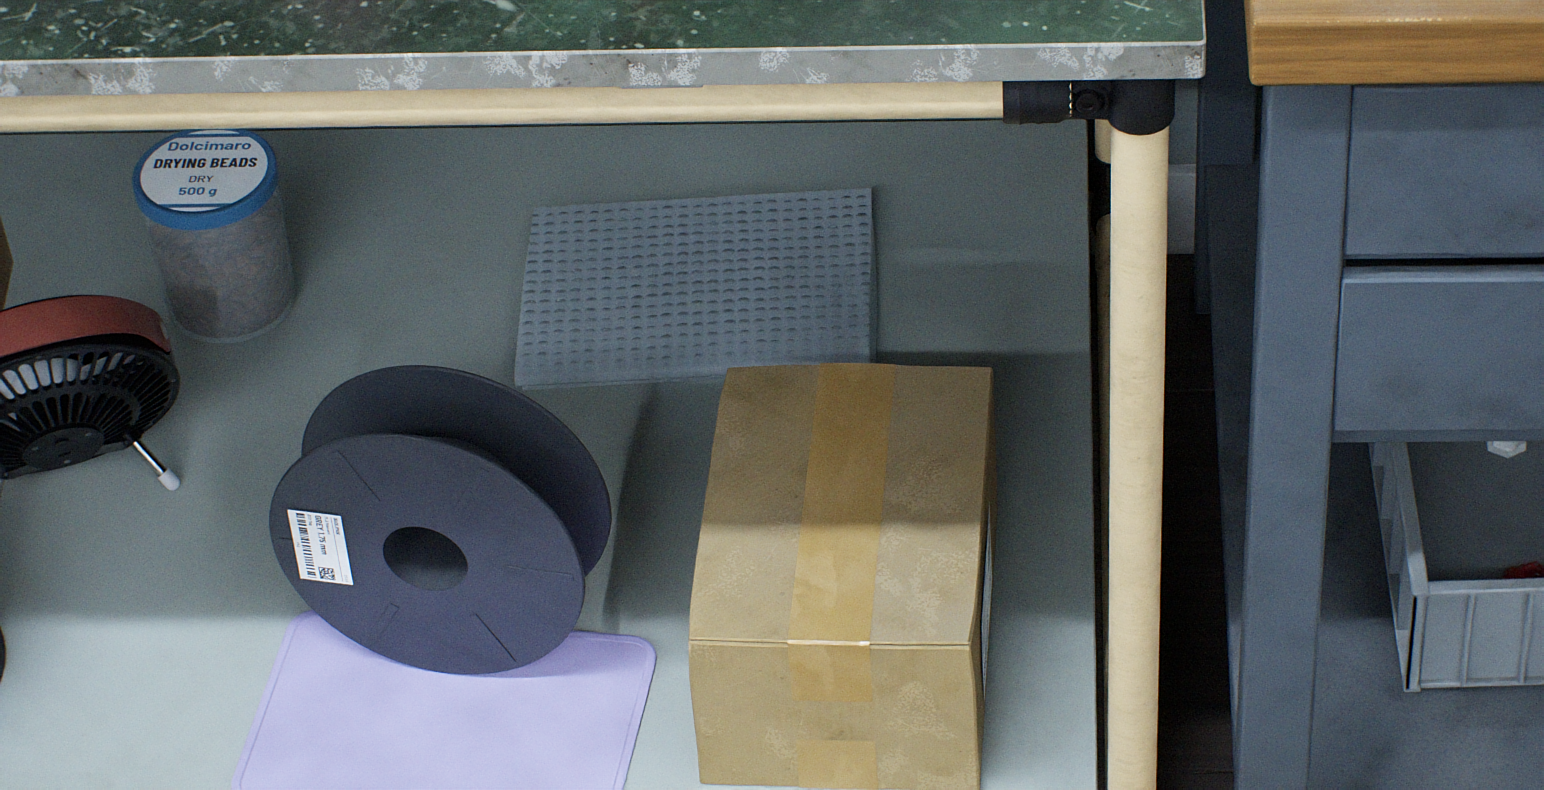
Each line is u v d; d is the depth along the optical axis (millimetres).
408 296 2520
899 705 2109
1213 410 2618
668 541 2328
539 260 2540
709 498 2170
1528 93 1688
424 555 2223
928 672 2089
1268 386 1825
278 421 2434
